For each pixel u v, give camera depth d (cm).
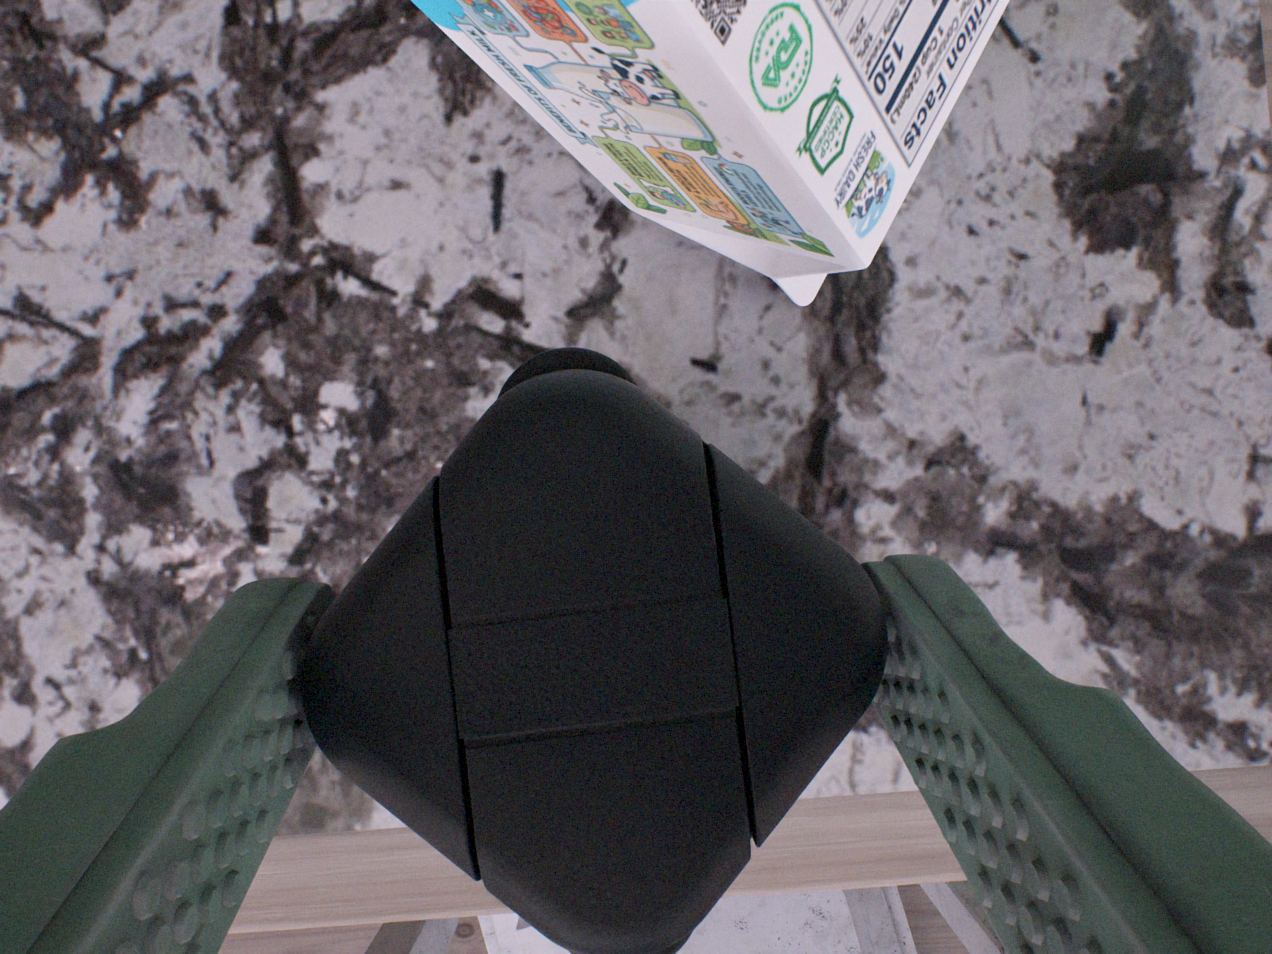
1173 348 20.1
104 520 19.8
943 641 9.6
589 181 20.1
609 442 9.7
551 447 9.7
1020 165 20.2
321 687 9.7
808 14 12.3
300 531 19.8
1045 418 20.0
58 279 19.9
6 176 20.0
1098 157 20.2
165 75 20.1
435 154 20.1
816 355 20.0
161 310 19.9
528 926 72.8
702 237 18.9
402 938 59.3
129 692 19.6
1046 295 20.1
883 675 11.1
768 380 20.0
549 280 20.0
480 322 20.0
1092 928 6.4
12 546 19.7
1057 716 8.1
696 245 20.1
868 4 13.1
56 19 20.1
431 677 9.7
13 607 19.7
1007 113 20.2
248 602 10.6
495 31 14.0
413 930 60.1
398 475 19.8
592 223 20.1
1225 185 20.2
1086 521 19.9
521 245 20.0
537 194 20.1
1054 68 20.3
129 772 7.6
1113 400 20.0
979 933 42.1
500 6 13.0
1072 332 20.1
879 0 13.2
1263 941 5.7
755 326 20.0
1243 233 20.2
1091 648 19.8
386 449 19.9
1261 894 6.1
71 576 19.7
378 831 19.9
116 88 20.1
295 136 20.1
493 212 20.0
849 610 9.7
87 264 19.9
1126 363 20.1
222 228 20.0
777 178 13.8
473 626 9.7
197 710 8.5
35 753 19.6
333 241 20.0
